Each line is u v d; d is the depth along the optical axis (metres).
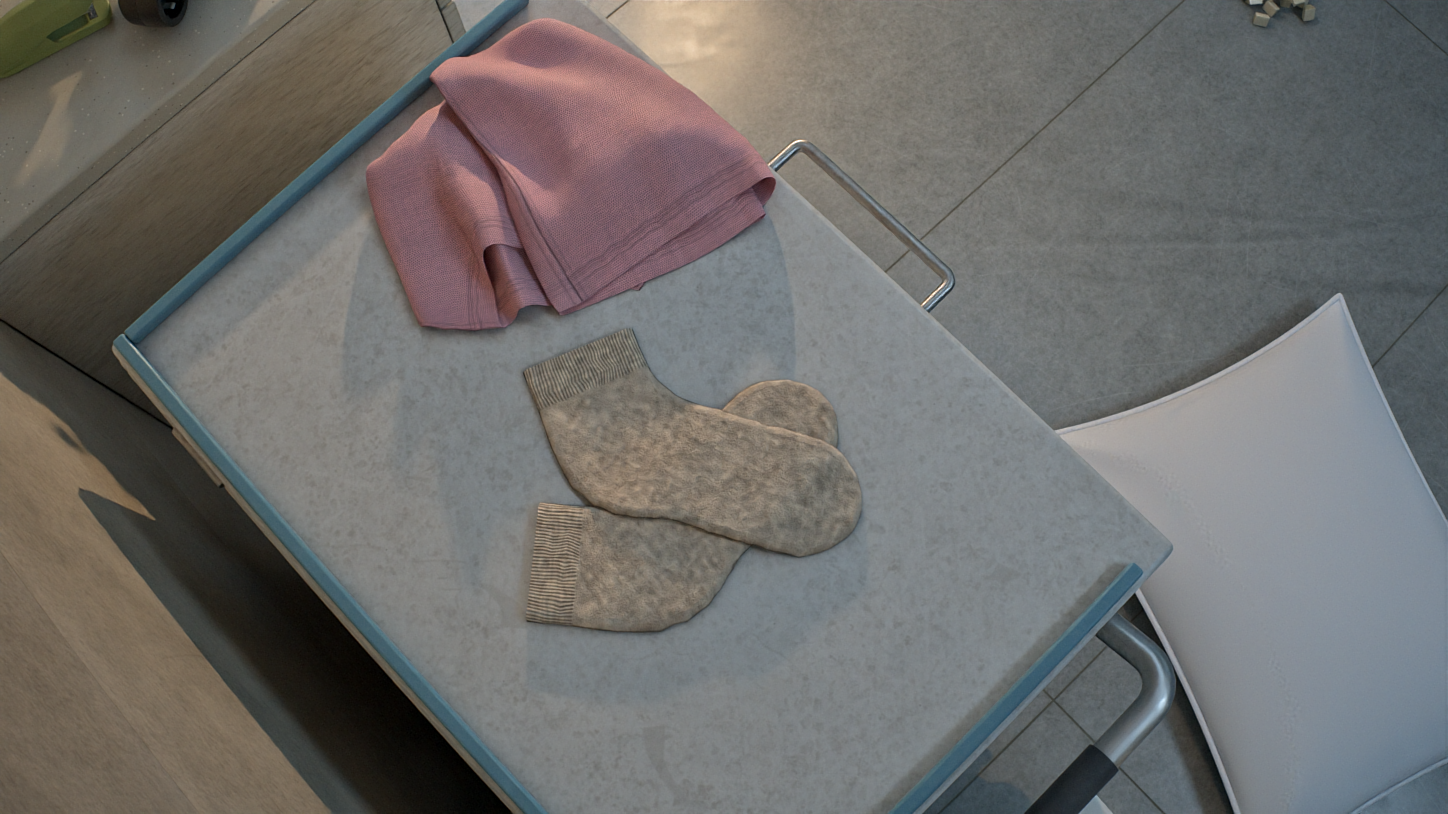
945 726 0.956
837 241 1.051
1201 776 1.862
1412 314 2.023
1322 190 2.080
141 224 1.293
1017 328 2.039
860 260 1.046
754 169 1.044
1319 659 1.761
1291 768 1.754
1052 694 1.900
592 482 1.001
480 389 1.030
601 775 0.955
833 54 2.165
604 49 1.076
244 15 1.200
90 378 1.422
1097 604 0.962
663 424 1.011
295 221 1.071
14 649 0.680
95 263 1.284
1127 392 2.008
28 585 0.772
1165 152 2.104
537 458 1.015
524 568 0.994
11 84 1.192
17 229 1.160
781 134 2.132
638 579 0.980
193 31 1.197
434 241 1.053
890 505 0.997
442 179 1.049
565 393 1.020
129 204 1.257
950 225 2.084
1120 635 1.043
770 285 1.043
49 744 0.628
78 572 0.877
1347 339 1.932
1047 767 1.874
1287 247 2.058
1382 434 1.866
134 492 1.201
